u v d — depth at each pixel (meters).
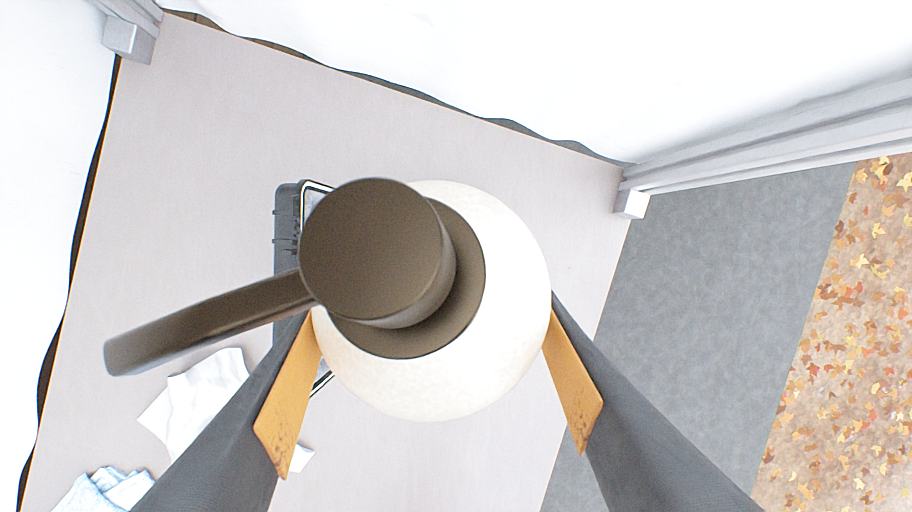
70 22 0.425
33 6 0.386
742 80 0.308
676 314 1.527
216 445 0.061
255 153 0.519
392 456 0.584
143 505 0.052
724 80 0.318
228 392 0.527
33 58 0.395
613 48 0.315
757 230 1.533
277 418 0.074
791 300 1.583
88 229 0.503
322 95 0.522
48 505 0.531
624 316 1.500
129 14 0.441
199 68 0.500
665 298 1.514
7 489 0.509
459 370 0.080
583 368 0.078
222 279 0.529
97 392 0.524
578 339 0.086
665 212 1.478
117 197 0.504
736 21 0.252
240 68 0.506
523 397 0.601
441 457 0.594
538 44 0.339
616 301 1.490
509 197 0.567
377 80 1.304
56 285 0.490
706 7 0.244
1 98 0.376
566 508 1.553
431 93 0.530
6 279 0.430
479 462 0.602
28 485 0.526
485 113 0.533
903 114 0.243
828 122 0.295
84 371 0.520
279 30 0.467
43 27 0.399
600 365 0.078
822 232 1.569
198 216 0.518
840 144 0.279
